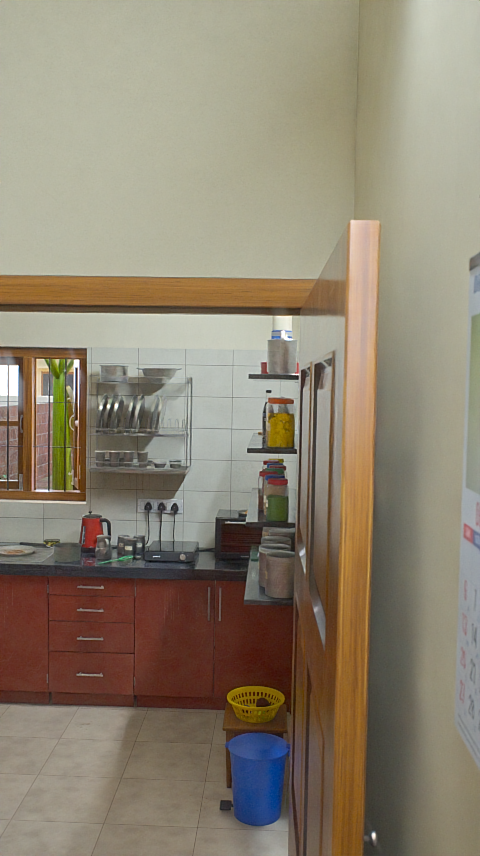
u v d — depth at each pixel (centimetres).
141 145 180.1
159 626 457.3
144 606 457.1
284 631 454.5
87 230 181.6
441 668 79.9
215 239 180.5
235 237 180.3
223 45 178.2
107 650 459.3
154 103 179.5
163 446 510.1
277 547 348.6
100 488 513.2
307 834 126.1
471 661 64.5
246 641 455.7
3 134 181.2
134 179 180.5
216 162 179.6
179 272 181.2
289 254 180.0
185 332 506.4
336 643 87.2
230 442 508.2
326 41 177.2
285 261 180.1
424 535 90.0
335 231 179.3
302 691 145.6
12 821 341.6
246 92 178.5
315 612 116.4
